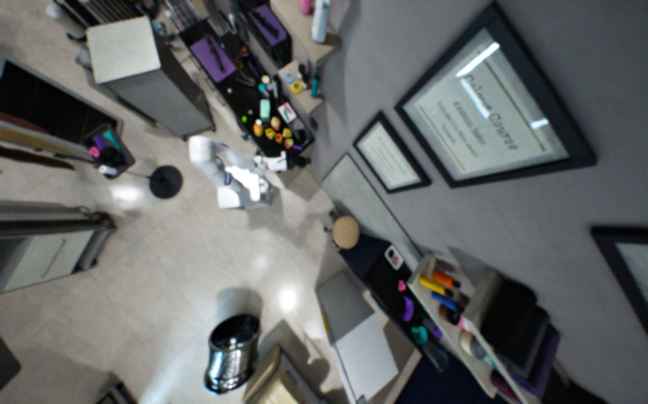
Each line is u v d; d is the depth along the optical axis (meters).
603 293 0.378
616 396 0.493
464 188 0.533
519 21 0.264
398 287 1.271
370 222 1.435
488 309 0.588
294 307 1.836
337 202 1.943
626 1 0.185
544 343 0.535
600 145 0.266
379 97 0.593
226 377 1.218
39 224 1.108
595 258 0.356
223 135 1.923
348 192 1.433
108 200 1.602
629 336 0.378
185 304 1.627
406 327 1.253
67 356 1.372
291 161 0.885
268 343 1.735
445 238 0.761
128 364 1.463
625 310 0.358
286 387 1.304
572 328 0.497
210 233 1.761
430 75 0.404
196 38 1.212
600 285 0.375
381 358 1.129
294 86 0.843
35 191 1.476
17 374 1.272
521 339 0.529
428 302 0.882
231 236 1.800
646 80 0.202
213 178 0.759
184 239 1.702
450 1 0.315
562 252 0.406
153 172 1.702
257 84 1.264
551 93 0.269
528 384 0.504
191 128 1.717
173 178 1.724
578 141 0.273
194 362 1.577
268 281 1.817
